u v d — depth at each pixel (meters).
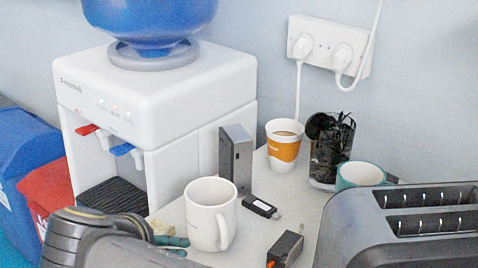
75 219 0.414
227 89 0.926
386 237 0.507
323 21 0.892
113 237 0.392
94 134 1.067
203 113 0.893
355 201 0.566
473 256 0.498
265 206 0.824
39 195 1.350
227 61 0.933
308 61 0.929
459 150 0.828
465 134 0.810
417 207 0.609
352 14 0.869
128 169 1.114
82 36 1.496
